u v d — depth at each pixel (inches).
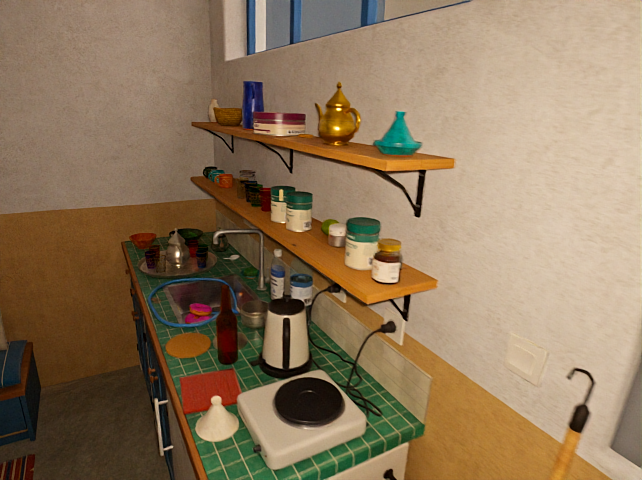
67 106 85.70
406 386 46.26
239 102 83.24
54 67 82.64
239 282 78.32
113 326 104.03
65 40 82.21
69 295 96.76
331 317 59.60
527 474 33.99
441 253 39.68
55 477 75.95
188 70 95.13
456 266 38.21
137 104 92.05
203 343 57.19
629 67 24.26
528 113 30.24
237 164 88.86
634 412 27.33
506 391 34.93
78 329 100.02
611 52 24.98
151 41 89.73
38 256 91.19
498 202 33.44
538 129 29.72
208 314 74.26
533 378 32.12
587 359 28.59
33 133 84.16
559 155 28.63
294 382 45.59
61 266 94.10
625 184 25.25
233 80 84.80
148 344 78.04
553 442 31.59
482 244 35.34
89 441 84.59
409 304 44.58
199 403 45.92
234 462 38.74
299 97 60.84
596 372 28.14
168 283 76.01
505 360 34.24
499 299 34.48
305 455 38.47
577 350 29.14
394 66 42.21
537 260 31.05
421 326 43.45
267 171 74.81
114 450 82.72
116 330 104.70
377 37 43.96
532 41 29.26
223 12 85.70
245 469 38.03
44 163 86.65
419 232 42.01
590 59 26.08
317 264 43.81
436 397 42.71
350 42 48.26
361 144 47.36
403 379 46.59
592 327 28.04
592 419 28.73
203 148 102.07
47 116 84.49
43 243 90.94
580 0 26.12
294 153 64.47
